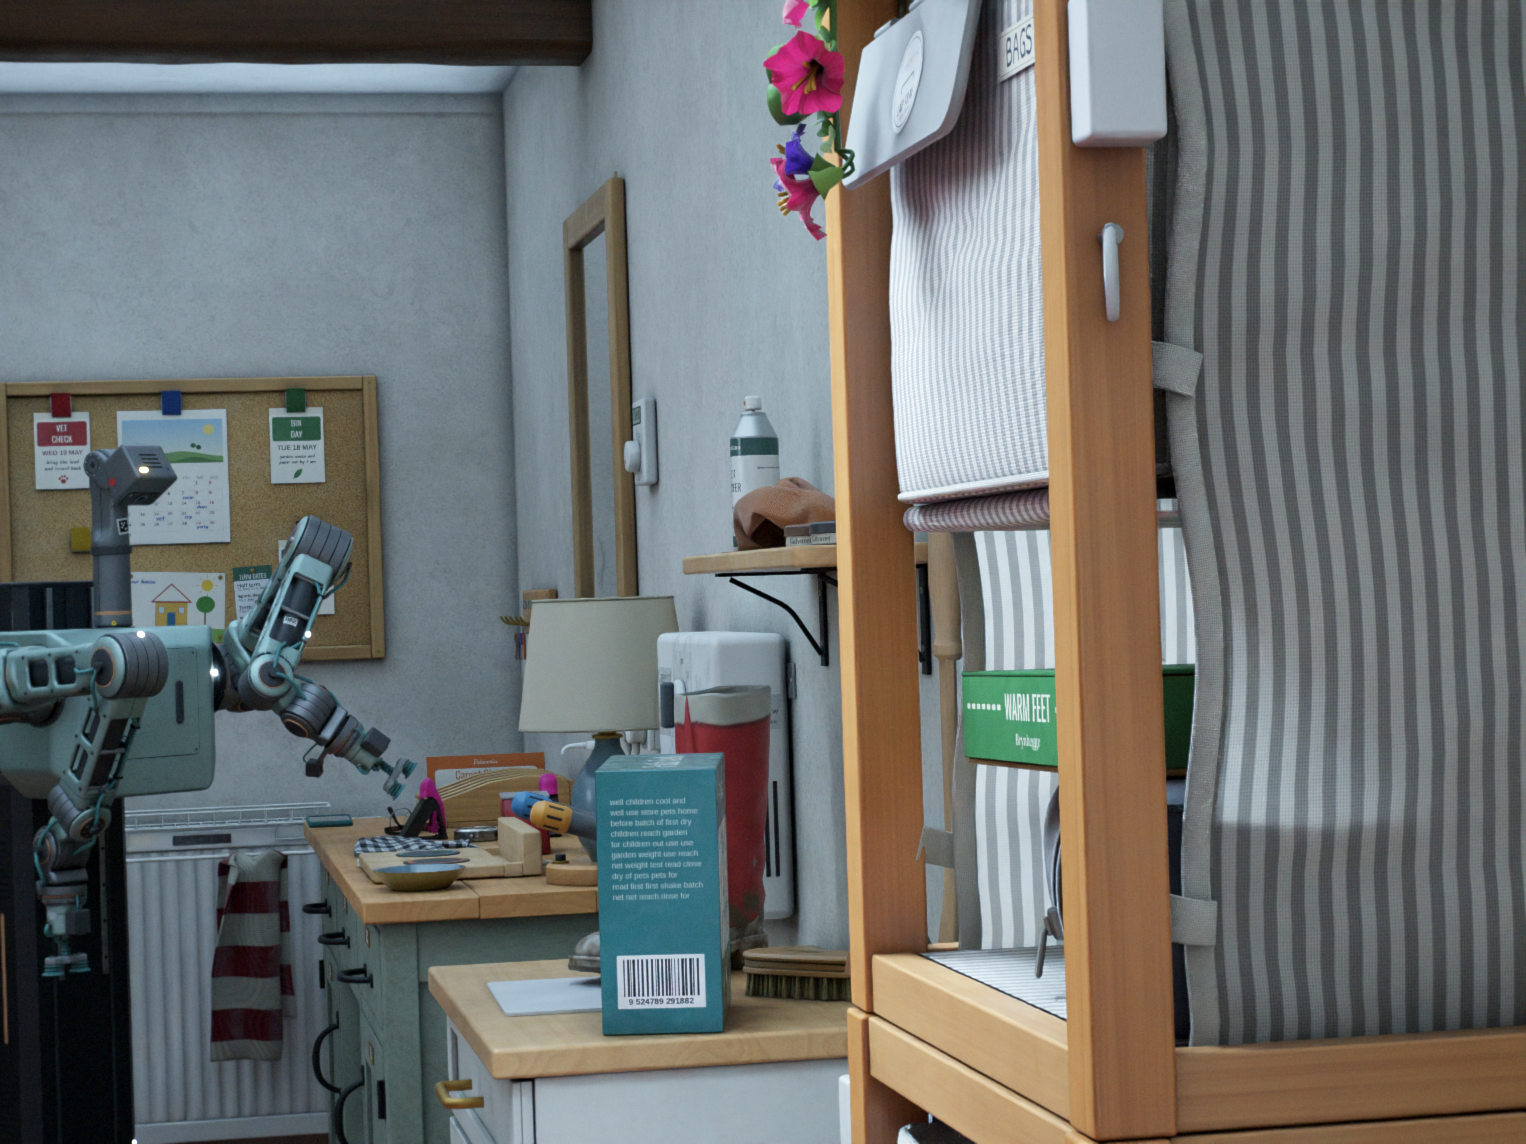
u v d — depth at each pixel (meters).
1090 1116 1.017
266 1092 5.770
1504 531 1.073
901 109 1.210
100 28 4.664
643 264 4.394
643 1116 2.703
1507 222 1.071
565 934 3.903
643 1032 2.726
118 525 4.850
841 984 2.919
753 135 3.583
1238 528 1.053
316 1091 5.791
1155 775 1.018
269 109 5.921
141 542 5.847
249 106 5.914
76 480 5.824
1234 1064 1.028
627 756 2.894
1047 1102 1.076
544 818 3.490
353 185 5.952
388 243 5.965
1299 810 1.054
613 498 4.669
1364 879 1.061
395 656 5.960
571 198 5.100
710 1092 2.716
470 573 5.991
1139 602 1.017
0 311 5.816
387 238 5.965
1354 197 1.059
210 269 5.896
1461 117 1.068
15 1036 4.879
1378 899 1.061
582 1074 2.694
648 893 2.723
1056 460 1.031
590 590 4.944
